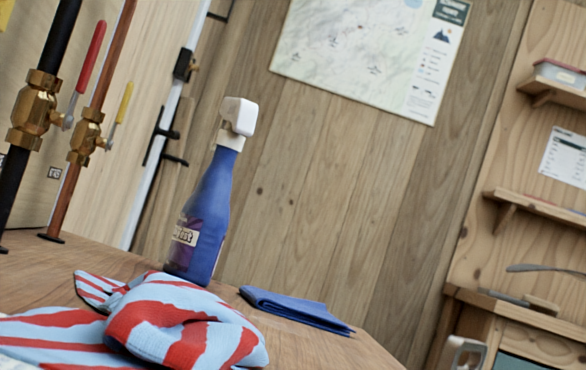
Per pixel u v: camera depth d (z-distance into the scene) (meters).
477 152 2.933
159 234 2.247
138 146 1.829
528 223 2.919
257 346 0.514
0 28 0.474
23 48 0.743
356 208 2.903
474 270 2.903
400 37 2.923
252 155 2.888
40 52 0.797
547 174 2.926
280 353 0.664
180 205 2.869
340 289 2.891
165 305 0.474
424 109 2.920
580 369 2.368
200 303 0.509
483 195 2.893
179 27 1.858
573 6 2.953
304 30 2.905
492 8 2.953
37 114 0.697
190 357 0.426
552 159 2.929
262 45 2.903
